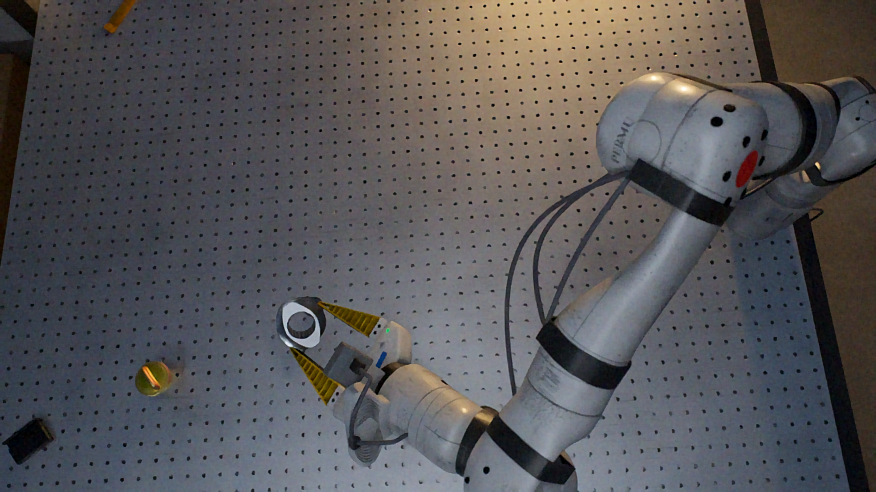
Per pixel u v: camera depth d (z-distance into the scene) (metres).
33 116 1.171
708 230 0.480
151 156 1.138
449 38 1.179
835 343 1.000
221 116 1.154
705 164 0.448
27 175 1.138
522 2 1.194
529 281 1.045
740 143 0.448
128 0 1.227
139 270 1.085
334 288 1.056
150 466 0.989
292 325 1.042
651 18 1.173
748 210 0.984
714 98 0.459
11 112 1.334
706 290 1.029
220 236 1.090
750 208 0.977
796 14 2.030
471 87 1.149
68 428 1.011
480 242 1.067
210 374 1.025
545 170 1.098
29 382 1.034
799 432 0.962
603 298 0.502
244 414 1.005
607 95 1.133
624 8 1.188
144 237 1.096
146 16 1.222
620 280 0.497
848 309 1.765
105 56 1.201
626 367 0.521
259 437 0.995
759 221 0.983
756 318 1.013
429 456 0.620
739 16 1.166
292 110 1.152
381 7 1.204
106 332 1.052
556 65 1.154
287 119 1.147
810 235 1.049
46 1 1.242
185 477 0.983
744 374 0.990
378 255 1.069
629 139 0.482
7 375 1.039
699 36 1.158
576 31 1.172
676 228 0.466
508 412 0.550
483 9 1.193
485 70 1.157
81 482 0.987
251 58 1.186
